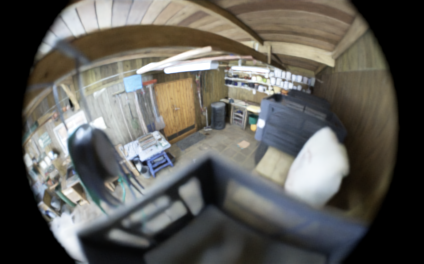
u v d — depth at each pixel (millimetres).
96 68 1158
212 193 330
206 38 502
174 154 3047
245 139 3582
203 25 890
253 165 2600
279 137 673
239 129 4146
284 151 632
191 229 192
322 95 1144
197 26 900
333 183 147
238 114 4032
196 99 3519
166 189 171
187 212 268
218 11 516
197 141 3546
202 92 3589
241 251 132
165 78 2497
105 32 162
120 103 1841
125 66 1652
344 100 408
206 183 284
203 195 331
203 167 240
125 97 1932
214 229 191
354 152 207
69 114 919
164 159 2434
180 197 213
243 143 3399
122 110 1930
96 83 1289
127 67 1697
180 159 2879
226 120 4826
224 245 152
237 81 4056
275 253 101
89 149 153
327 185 158
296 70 2316
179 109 3210
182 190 2064
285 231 150
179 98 3069
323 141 268
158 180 2243
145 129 2366
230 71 3896
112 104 1743
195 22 794
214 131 4077
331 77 720
